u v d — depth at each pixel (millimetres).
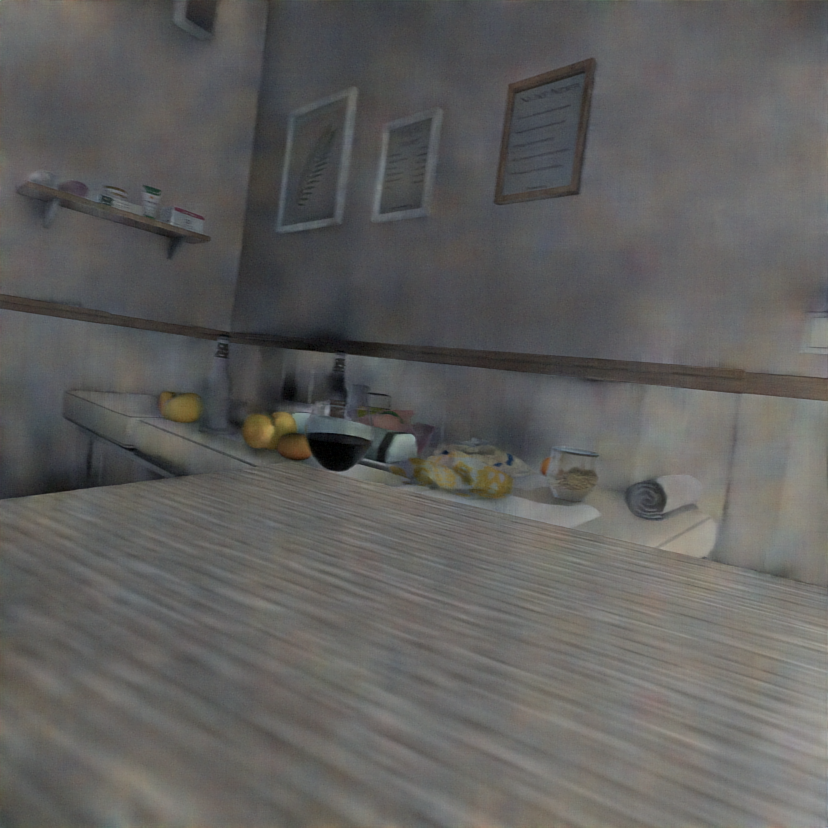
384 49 1804
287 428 1069
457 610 193
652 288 1173
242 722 118
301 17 2152
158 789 97
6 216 1730
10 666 126
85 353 1952
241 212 2356
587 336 1269
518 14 1447
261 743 112
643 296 1185
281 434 1061
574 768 117
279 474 386
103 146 1915
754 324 1038
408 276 1672
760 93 1051
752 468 1023
